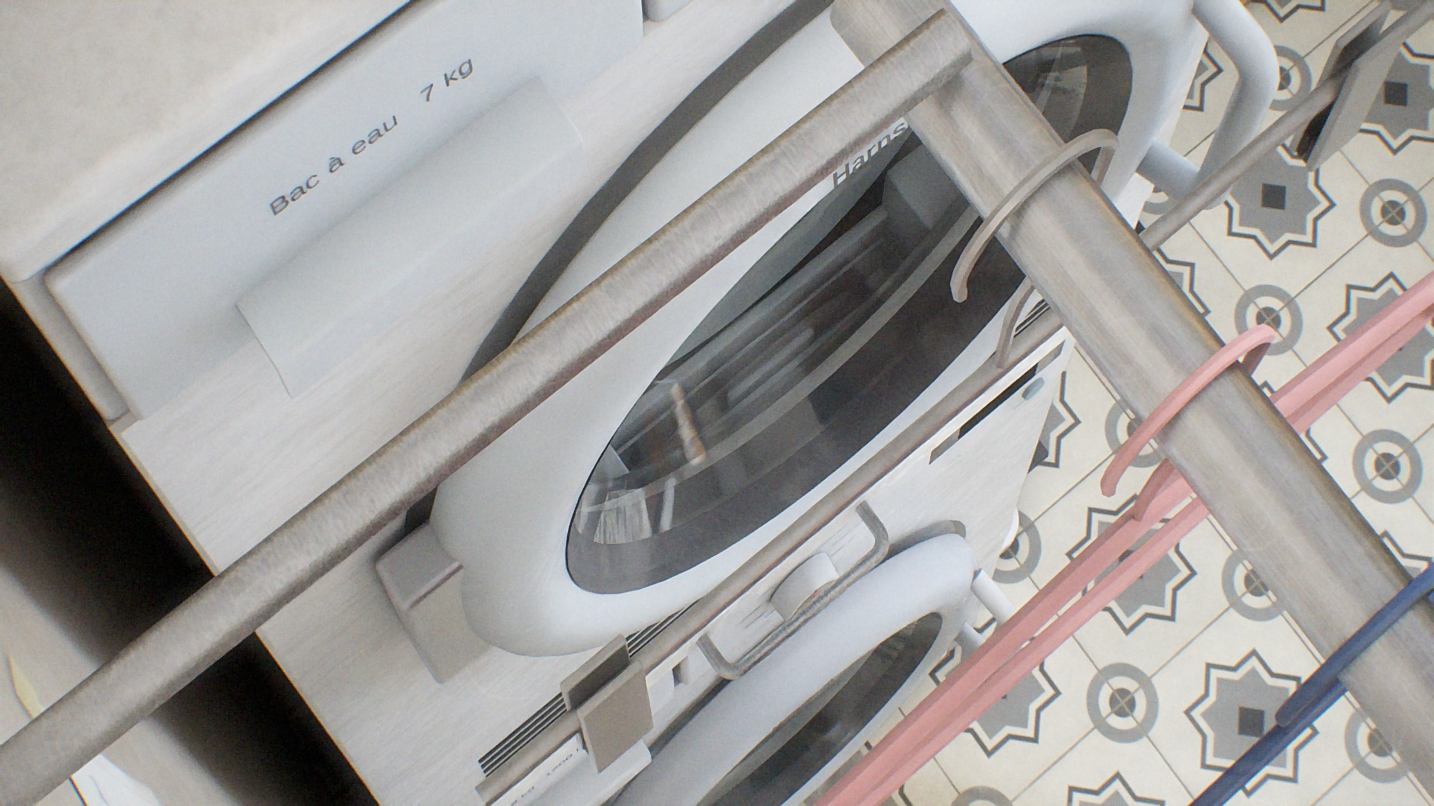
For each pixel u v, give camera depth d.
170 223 0.616
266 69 0.597
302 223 0.666
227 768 1.208
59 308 0.625
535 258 0.811
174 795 0.872
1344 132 0.631
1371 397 2.419
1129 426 2.412
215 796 1.040
